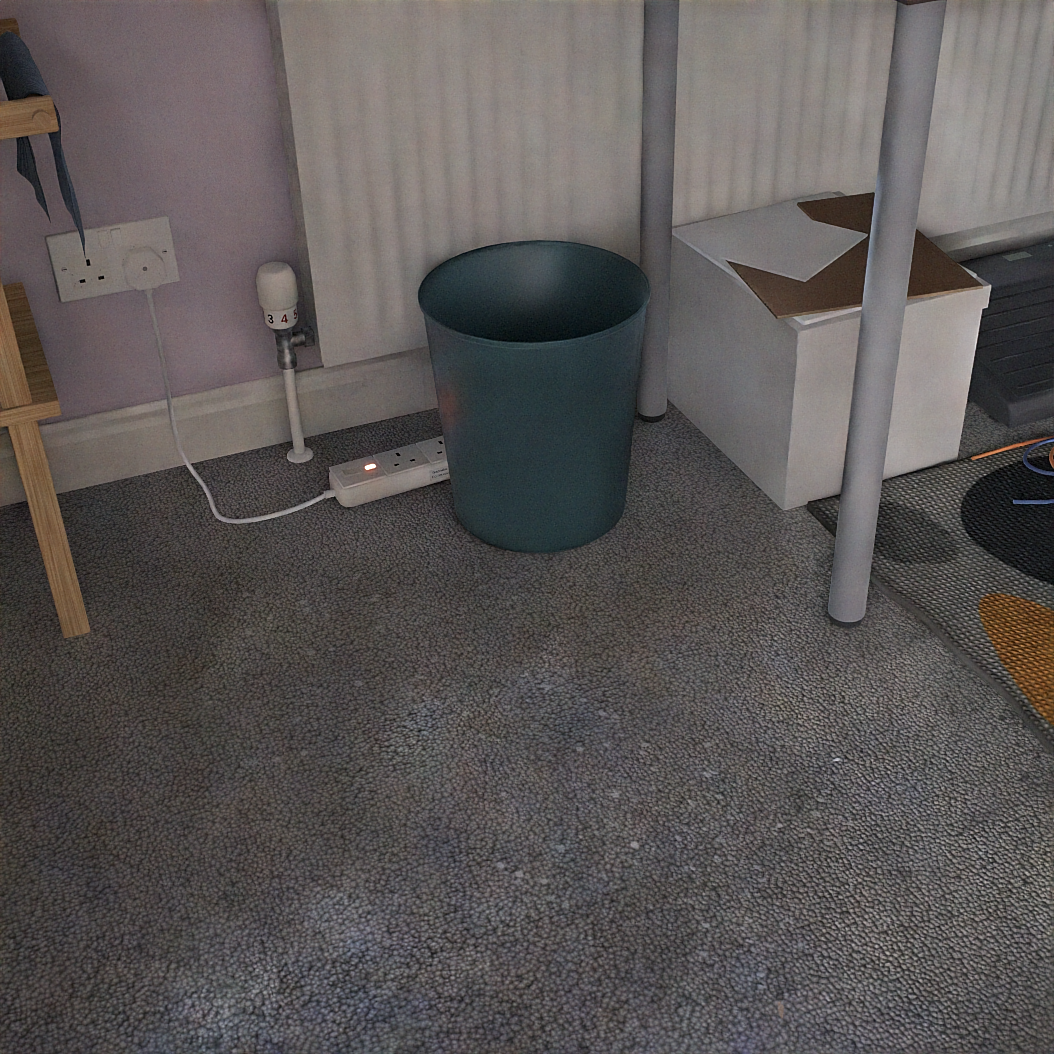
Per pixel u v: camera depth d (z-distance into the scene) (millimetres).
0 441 1867
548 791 1461
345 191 1786
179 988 1282
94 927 1339
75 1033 1248
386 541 1818
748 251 1852
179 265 1844
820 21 1912
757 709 1550
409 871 1381
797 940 1304
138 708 1580
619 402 1701
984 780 1457
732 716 1542
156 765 1508
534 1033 1233
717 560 1767
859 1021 1235
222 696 1591
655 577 1743
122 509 1893
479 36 1747
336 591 1738
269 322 1855
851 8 1915
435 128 1783
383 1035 1236
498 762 1496
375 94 1736
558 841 1406
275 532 1841
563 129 1848
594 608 1698
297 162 1740
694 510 1854
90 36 1664
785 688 1576
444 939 1316
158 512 1885
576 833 1414
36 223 1750
